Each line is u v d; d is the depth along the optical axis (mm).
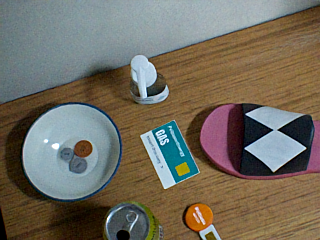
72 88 954
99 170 901
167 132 925
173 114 934
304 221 880
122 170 913
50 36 820
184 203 895
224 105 907
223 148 890
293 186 895
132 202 793
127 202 793
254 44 961
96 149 917
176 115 934
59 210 900
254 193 895
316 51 953
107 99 946
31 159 896
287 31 965
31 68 885
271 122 853
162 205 896
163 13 855
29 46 827
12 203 906
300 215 883
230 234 879
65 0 753
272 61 952
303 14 972
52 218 897
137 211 782
